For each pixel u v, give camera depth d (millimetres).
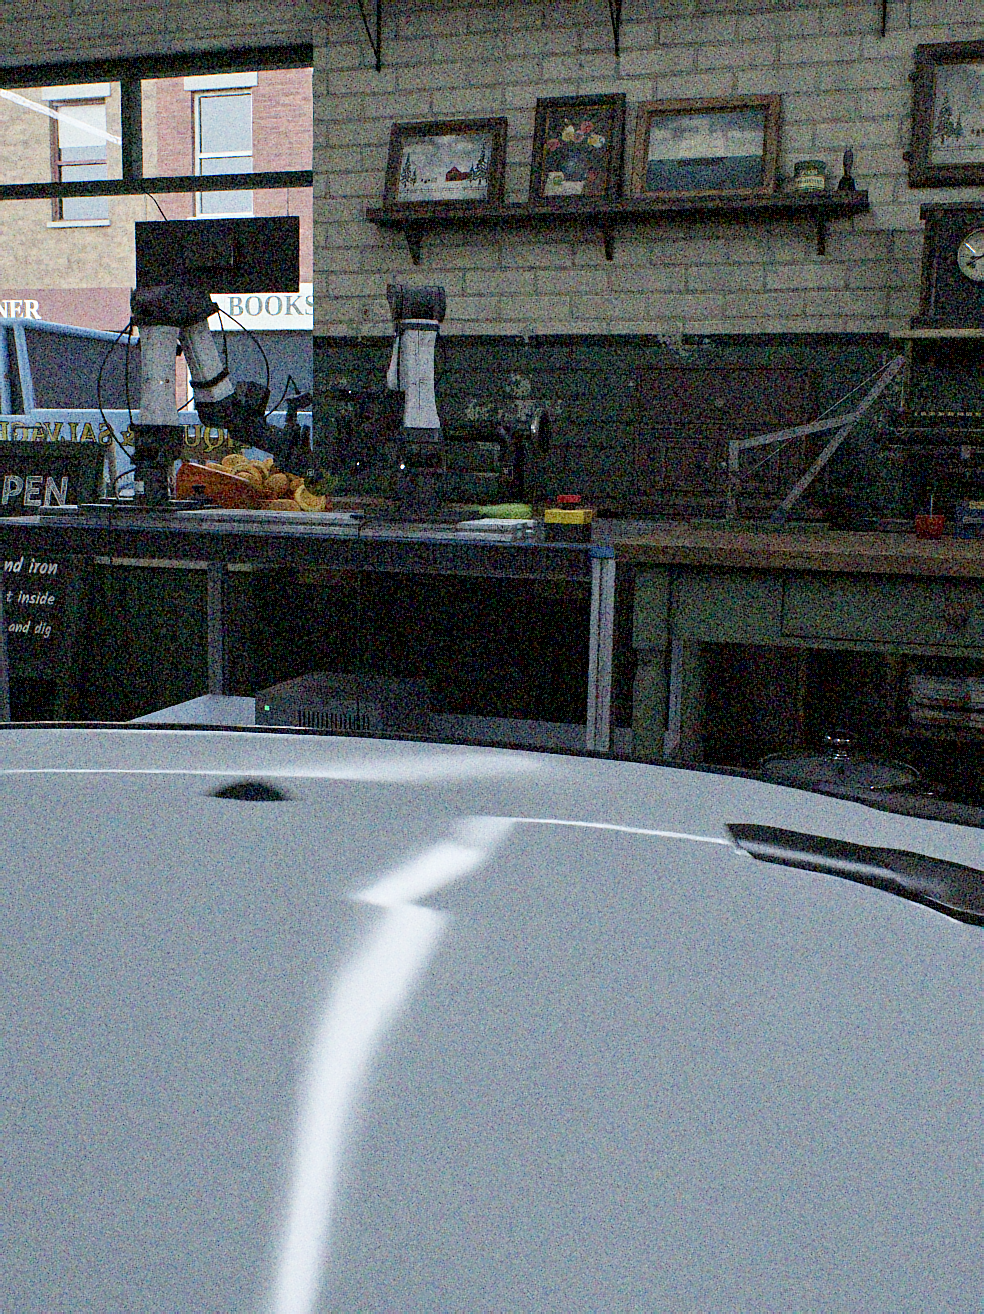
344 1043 222
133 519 2423
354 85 3969
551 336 3898
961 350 3566
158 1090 223
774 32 3594
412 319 2315
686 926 211
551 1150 207
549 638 4032
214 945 231
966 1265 171
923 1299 172
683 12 3657
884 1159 182
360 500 3708
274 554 2300
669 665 3318
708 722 3301
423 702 2835
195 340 2515
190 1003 228
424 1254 207
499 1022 217
